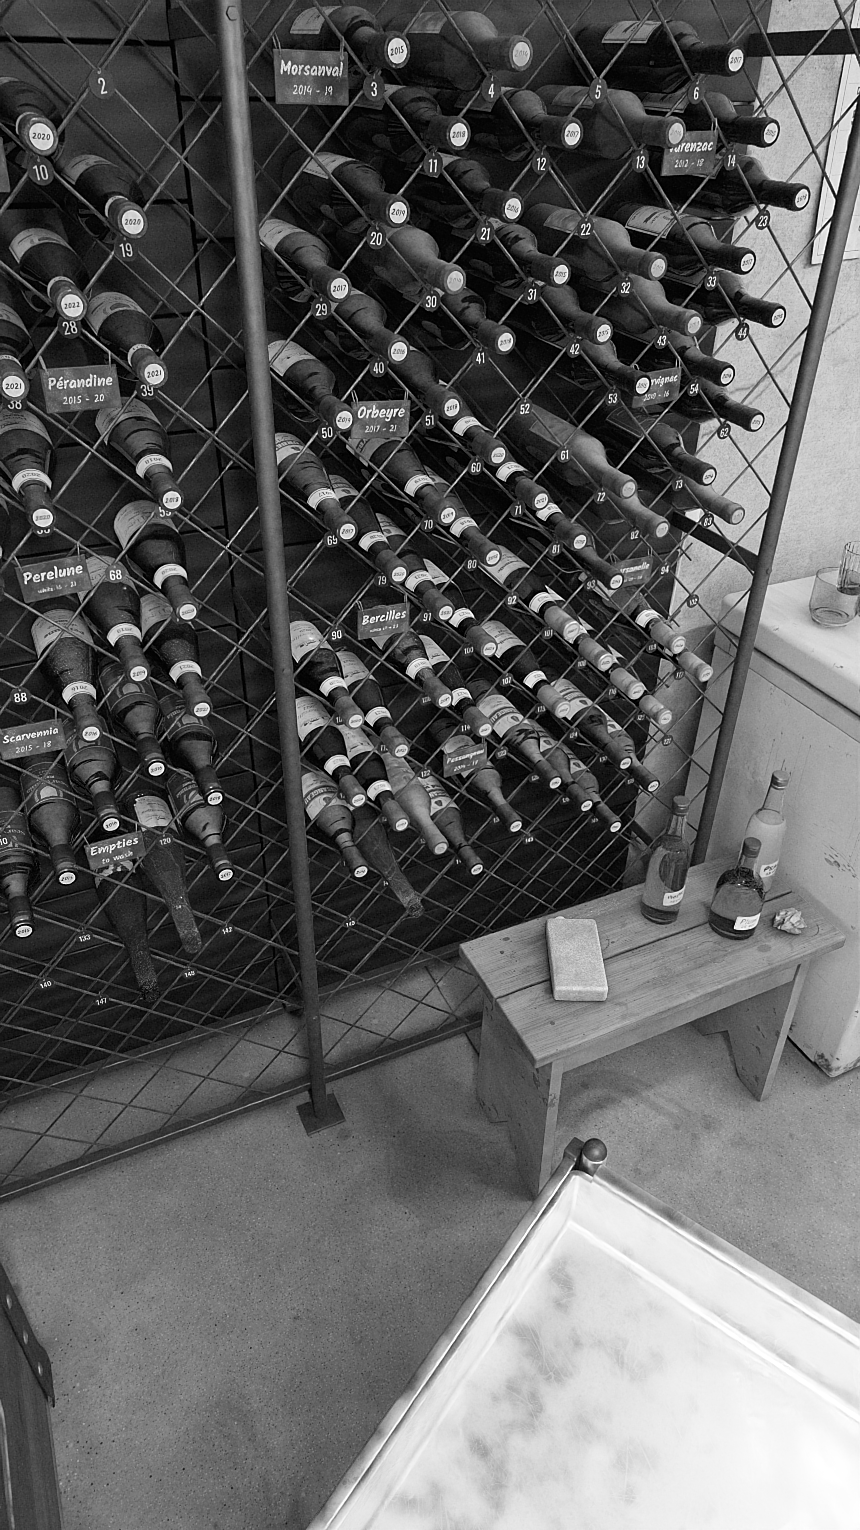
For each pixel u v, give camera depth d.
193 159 1.200
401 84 1.221
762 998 1.871
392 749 1.439
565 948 1.640
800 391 1.468
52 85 1.104
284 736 1.396
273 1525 1.376
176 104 1.163
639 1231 0.965
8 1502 1.088
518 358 1.524
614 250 1.255
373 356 1.229
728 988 1.636
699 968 1.655
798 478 1.981
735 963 1.665
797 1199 1.790
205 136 1.192
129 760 1.607
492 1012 1.757
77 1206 1.762
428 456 1.547
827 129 1.597
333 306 1.203
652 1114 1.935
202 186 1.219
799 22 1.483
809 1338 0.881
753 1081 1.962
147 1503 1.395
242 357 1.347
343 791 1.475
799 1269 1.684
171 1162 1.837
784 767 1.872
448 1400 0.883
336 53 0.996
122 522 1.335
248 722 1.632
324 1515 0.749
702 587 2.029
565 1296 0.964
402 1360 1.556
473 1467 0.843
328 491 1.276
